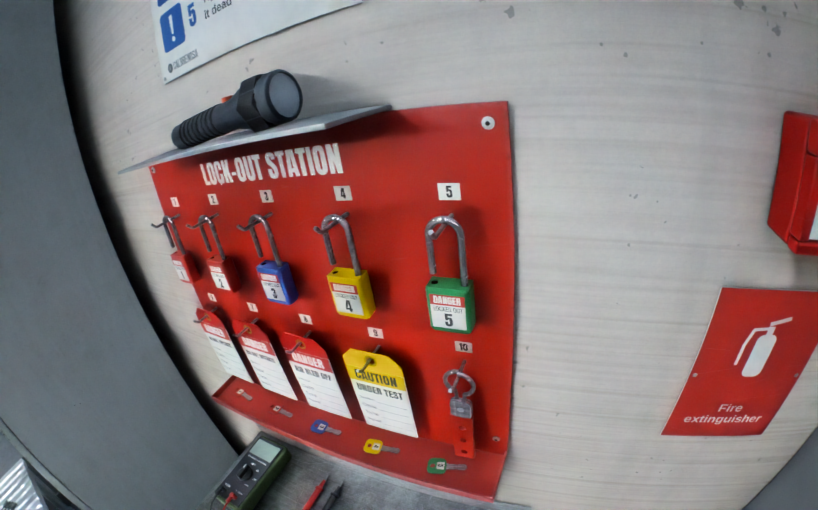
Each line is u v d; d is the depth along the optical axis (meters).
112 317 0.541
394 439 0.462
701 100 0.179
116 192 0.528
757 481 0.282
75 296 0.468
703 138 0.189
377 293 0.360
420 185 0.286
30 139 0.364
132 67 0.367
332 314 0.404
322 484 0.580
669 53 0.175
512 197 0.262
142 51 0.346
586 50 0.198
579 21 0.190
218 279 0.416
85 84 0.437
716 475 0.306
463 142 0.256
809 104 0.137
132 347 0.579
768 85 0.150
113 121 0.439
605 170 0.230
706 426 0.280
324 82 0.281
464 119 0.248
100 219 0.514
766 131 0.164
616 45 0.188
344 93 0.279
